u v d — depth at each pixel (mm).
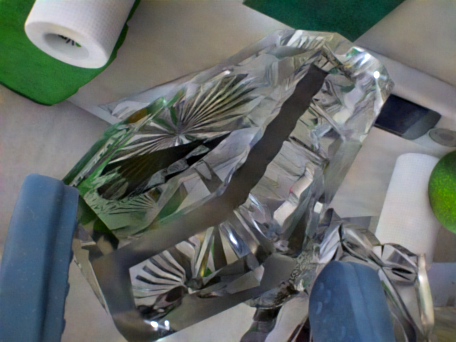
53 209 135
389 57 398
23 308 114
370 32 381
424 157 499
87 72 453
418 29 362
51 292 120
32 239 128
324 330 158
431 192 445
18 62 475
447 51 371
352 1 319
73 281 642
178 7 426
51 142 644
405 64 397
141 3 436
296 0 334
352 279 158
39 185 139
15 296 115
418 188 492
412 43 377
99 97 616
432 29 357
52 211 134
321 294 166
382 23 369
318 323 162
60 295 121
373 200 627
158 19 449
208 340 709
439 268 643
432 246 486
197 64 492
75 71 457
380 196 612
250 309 738
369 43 392
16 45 443
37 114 639
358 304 152
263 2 345
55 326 115
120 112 634
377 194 610
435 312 637
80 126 660
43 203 135
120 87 578
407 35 371
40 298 117
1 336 108
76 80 474
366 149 530
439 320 664
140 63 521
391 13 358
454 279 622
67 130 653
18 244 127
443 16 343
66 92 499
